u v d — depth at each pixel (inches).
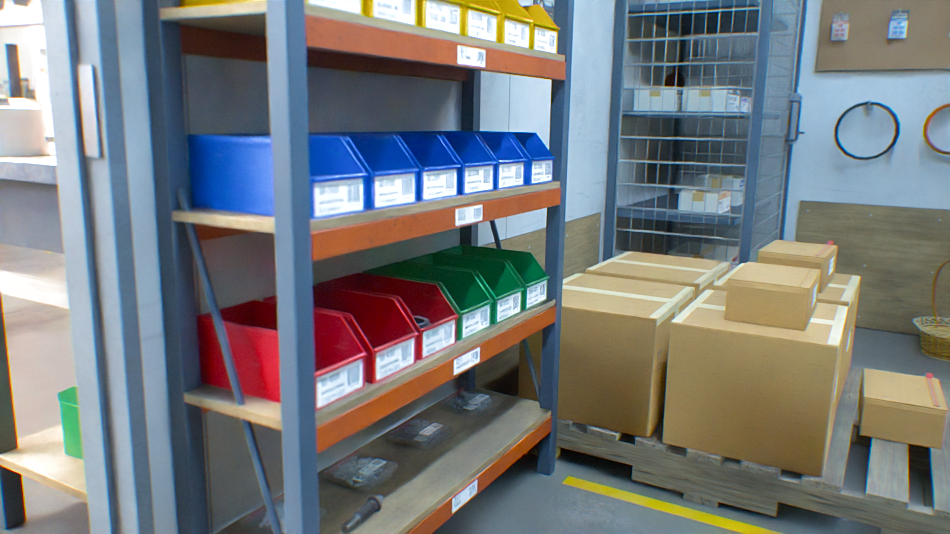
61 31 45.19
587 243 118.53
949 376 118.88
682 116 117.56
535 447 87.00
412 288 64.63
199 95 51.50
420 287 64.18
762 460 74.81
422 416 79.58
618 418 82.00
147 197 48.84
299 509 47.08
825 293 91.31
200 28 49.74
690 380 77.04
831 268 96.66
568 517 74.86
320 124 62.43
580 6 106.96
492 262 74.57
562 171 76.89
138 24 46.88
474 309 65.03
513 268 74.49
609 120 122.61
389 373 54.98
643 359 79.46
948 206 135.54
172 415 52.02
